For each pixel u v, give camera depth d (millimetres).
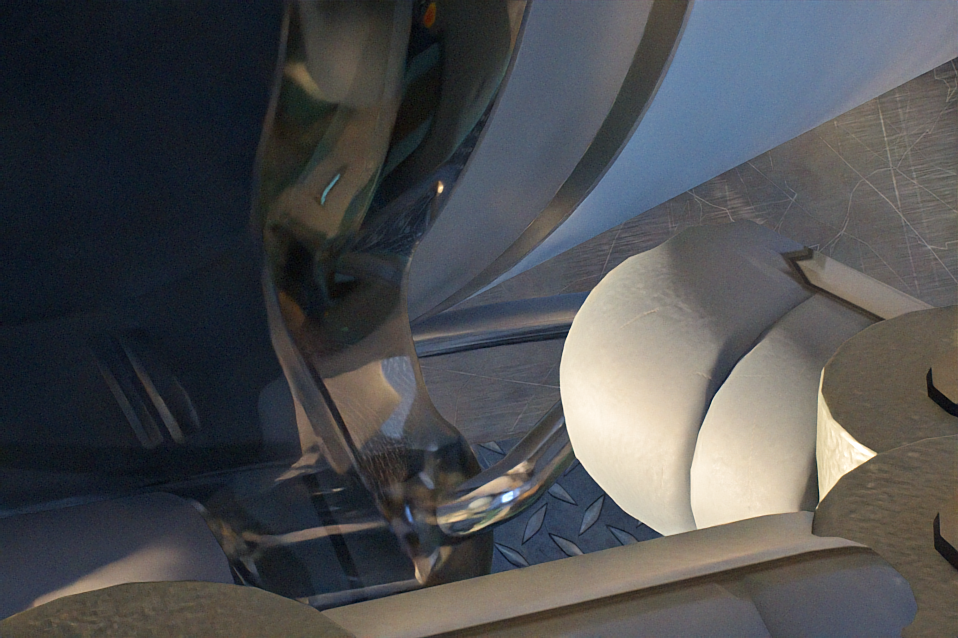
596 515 1390
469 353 397
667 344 112
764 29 183
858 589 75
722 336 111
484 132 139
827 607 75
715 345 110
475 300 394
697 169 202
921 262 365
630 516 1382
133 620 75
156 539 145
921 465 82
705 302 112
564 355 119
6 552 150
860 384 104
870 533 79
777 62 194
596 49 149
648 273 115
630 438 113
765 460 107
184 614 75
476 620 75
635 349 113
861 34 220
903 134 363
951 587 76
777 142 238
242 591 76
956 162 360
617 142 164
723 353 110
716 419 109
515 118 142
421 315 166
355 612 77
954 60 358
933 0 244
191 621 75
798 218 371
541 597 76
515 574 78
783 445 106
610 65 153
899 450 83
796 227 372
